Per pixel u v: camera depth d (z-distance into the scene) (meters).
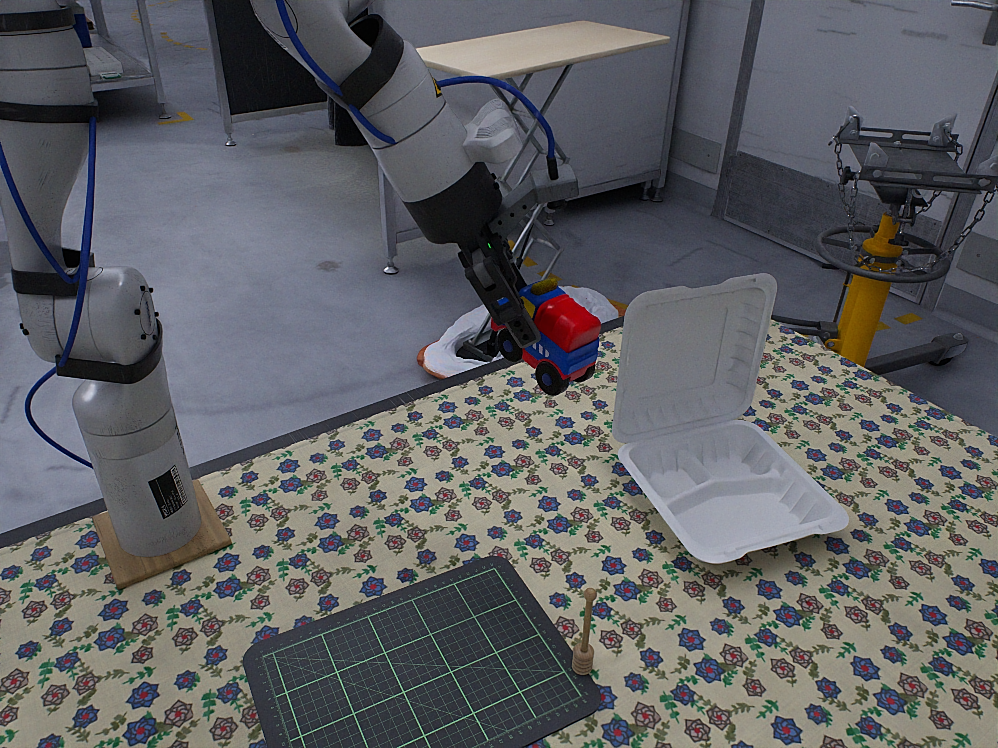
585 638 0.757
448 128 0.610
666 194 3.853
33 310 0.717
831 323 2.296
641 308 0.924
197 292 2.936
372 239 3.362
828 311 2.911
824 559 0.916
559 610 0.847
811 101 3.069
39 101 0.646
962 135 2.651
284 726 0.727
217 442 2.205
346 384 2.454
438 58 2.010
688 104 3.585
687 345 1.013
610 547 0.925
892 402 1.184
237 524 0.944
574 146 3.338
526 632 0.819
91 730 0.722
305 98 4.487
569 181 0.649
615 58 3.243
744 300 1.005
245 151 4.288
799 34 3.027
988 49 2.509
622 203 3.764
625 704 0.755
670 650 0.808
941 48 2.623
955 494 1.015
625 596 0.865
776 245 3.394
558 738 0.725
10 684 0.760
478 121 0.643
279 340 2.664
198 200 3.689
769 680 0.781
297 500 0.981
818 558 0.917
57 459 2.131
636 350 0.986
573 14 3.026
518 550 0.919
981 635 0.831
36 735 0.717
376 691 0.759
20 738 0.715
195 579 0.873
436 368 2.439
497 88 2.196
